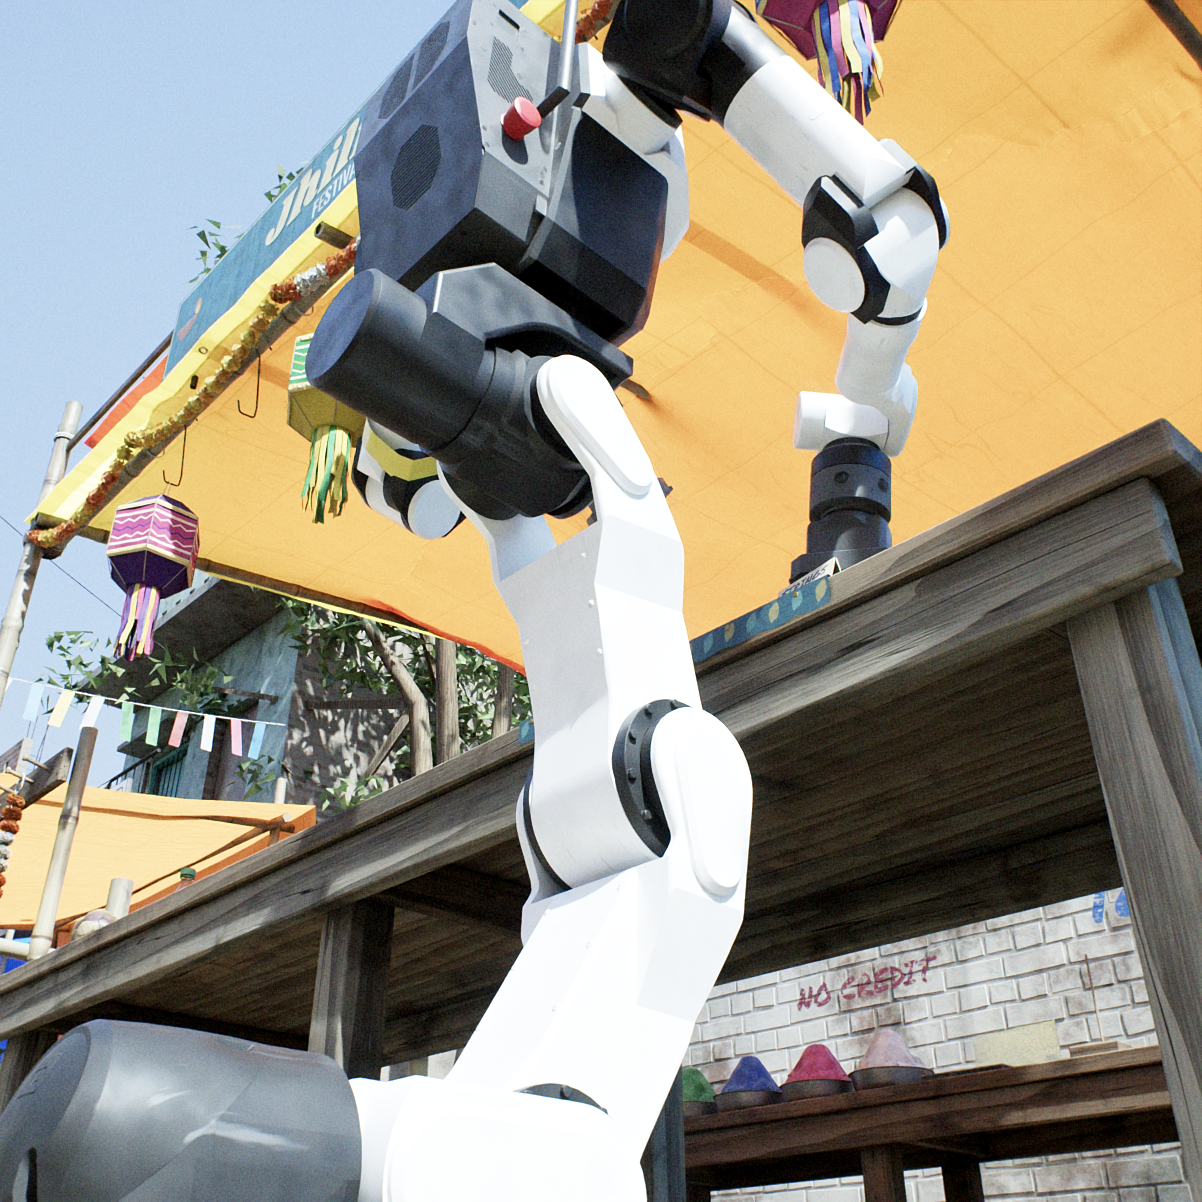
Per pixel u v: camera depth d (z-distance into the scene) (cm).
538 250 117.2
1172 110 252.2
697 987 96.6
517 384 111.0
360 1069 157.2
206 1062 69.8
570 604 110.6
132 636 275.0
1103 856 157.0
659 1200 181.5
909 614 109.9
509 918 178.7
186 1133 65.8
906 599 110.8
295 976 227.5
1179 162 262.5
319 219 258.1
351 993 160.4
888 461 138.8
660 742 100.8
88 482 338.0
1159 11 225.7
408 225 122.3
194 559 288.1
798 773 147.6
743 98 120.2
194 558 288.0
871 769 146.4
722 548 369.0
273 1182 67.5
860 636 113.2
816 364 306.8
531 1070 84.6
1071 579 99.1
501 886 180.0
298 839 174.3
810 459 330.4
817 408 141.1
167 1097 66.6
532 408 111.7
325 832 169.5
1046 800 153.7
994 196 264.0
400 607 418.5
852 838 165.4
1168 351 302.1
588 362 123.9
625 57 121.0
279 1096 70.6
